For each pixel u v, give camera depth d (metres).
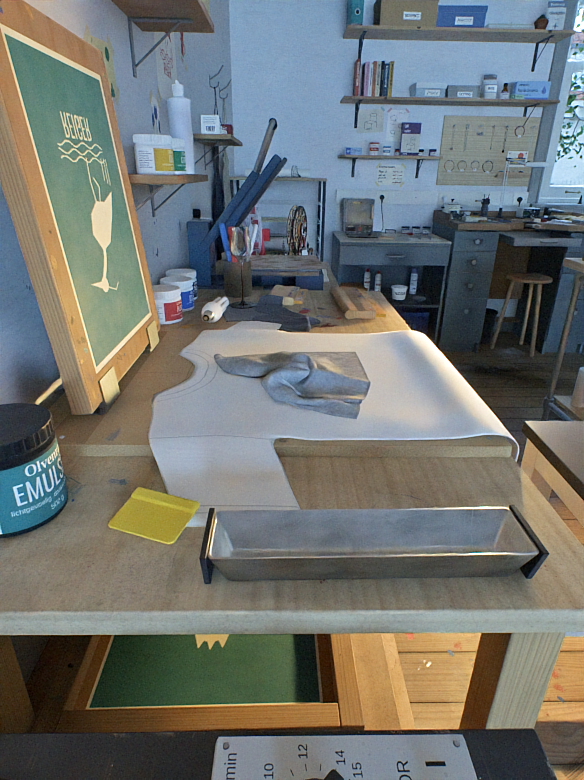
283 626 0.426
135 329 0.879
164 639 0.722
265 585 0.447
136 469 0.617
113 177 0.838
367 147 3.545
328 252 3.841
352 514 0.483
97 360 0.705
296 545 0.483
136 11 1.112
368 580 0.454
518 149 3.554
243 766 0.319
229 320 1.233
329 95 3.408
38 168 0.584
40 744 0.376
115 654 0.699
